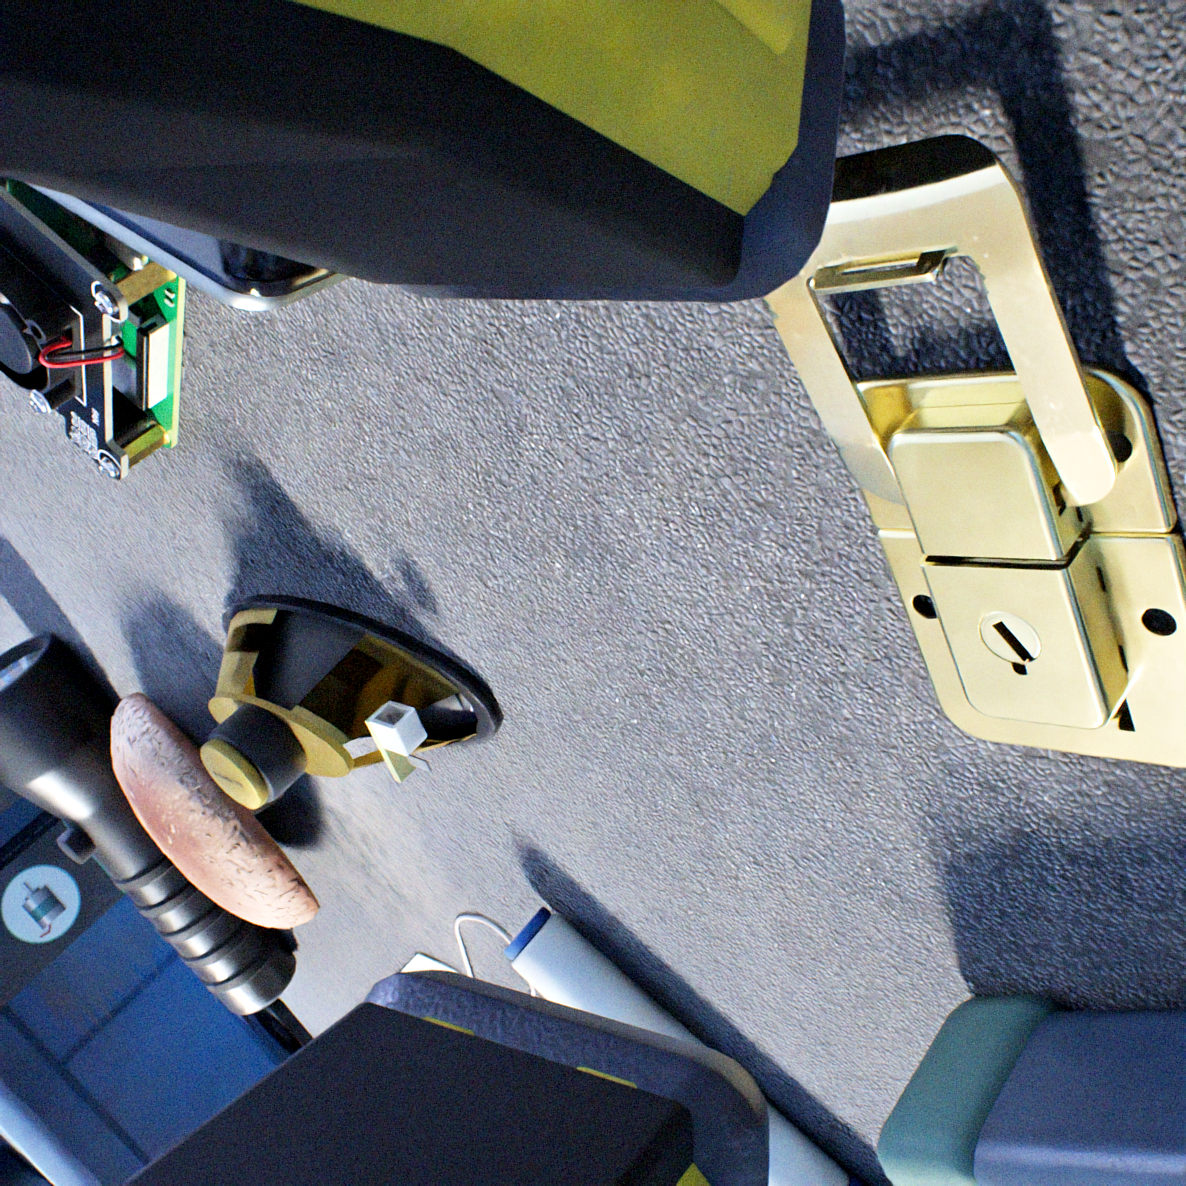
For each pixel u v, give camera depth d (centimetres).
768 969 26.8
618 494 20.5
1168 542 14.8
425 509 24.1
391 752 27.0
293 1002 51.1
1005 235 12.9
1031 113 13.1
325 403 24.0
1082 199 13.3
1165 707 16.3
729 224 5.3
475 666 26.5
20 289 24.0
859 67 13.9
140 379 25.9
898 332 15.6
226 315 24.2
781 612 19.9
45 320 23.8
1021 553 15.4
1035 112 13.0
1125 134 12.6
